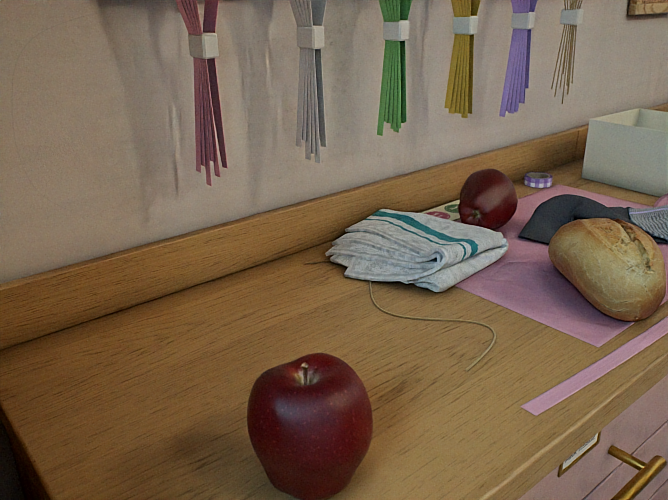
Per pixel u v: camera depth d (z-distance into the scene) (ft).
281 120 2.363
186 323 2.018
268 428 1.188
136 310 2.107
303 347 1.871
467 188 2.657
